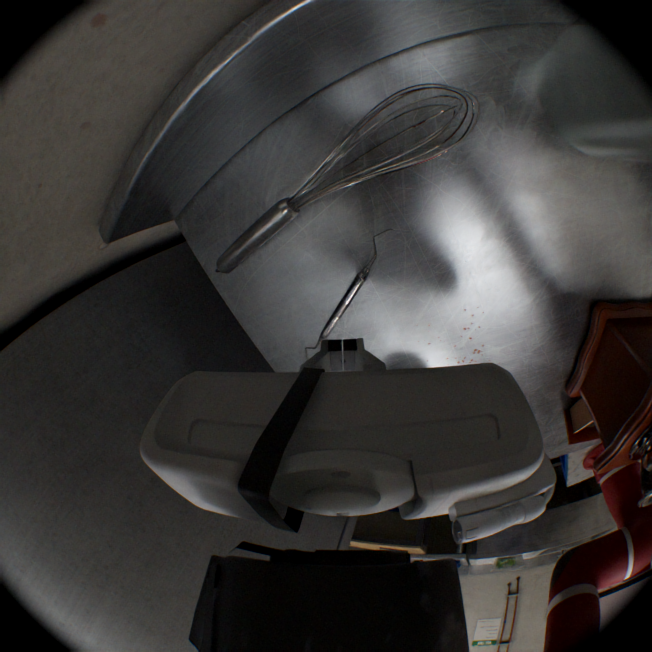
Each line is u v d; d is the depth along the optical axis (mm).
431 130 129
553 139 91
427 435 91
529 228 141
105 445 186
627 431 77
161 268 315
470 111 109
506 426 83
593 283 133
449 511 73
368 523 2198
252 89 98
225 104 101
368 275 215
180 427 97
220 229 234
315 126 152
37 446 113
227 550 251
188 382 126
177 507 228
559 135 86
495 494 68
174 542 198
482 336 208
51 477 113
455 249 176
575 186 102
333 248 211
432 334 226
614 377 114
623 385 99
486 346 212
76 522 112
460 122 117
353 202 182
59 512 101
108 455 184
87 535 114
